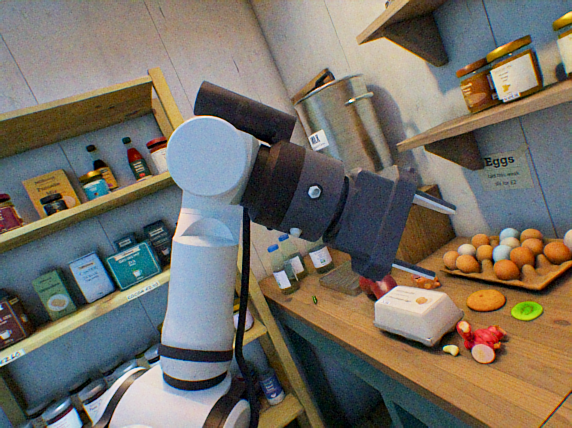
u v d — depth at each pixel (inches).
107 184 48.21
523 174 32.35
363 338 29.85
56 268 48.12
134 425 11.16
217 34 58.59
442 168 40.17
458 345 24.12
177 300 12.26
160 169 47.58
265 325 46.77
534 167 31.31
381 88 43.05
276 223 12.48
